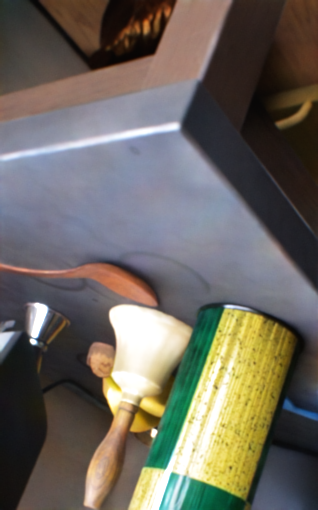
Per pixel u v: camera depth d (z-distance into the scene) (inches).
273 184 15.80
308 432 30.22
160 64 15.68
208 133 13.89
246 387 19.34
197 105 13.56
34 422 5.15
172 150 14.00
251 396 19.35
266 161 17.61
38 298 25.15
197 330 20.60
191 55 15.16
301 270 17.08
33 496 36.96
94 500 22.24
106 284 20.89
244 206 15.11
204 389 19.39
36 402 5.25
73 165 15.77
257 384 19.47
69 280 22.50
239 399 19.23
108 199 16.71
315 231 19.75
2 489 4.32
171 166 14.54
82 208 17.57
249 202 15.15
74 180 16.39
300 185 18.94
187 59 15.18
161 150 14.12
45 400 37.03
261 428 19.47
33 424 5.12
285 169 18.31
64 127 15.46
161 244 18.03
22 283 24.21
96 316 24.95
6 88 33.59
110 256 19.74
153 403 26.25
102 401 36.75
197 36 15.32
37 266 22.26
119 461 22.53
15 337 4.96
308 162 37.55
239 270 17.98
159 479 18.91
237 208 15.24
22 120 16.66
